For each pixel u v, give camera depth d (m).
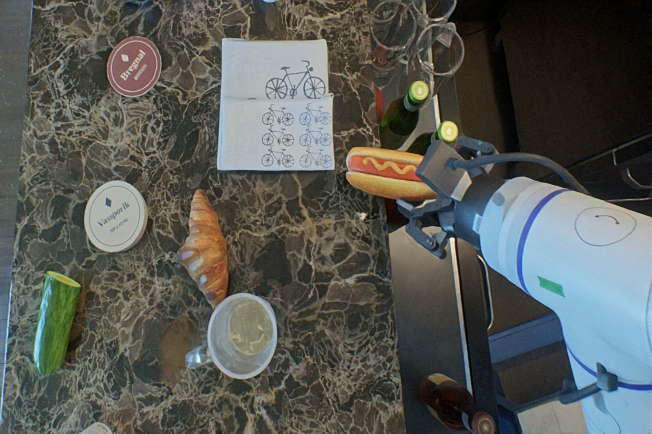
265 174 0.748
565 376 1.463
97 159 0.757
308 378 0.683
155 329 0.700
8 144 1.987
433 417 0.843
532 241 0.435
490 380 0.867
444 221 0.575
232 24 0.803
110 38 0.802
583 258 0.391
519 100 1.762
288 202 0.738
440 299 0.886
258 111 0.754
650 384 0.394
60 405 0.680
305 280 0.712
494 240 0.479
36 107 0.778
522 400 1.450
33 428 0.674
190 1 0.814
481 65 2.029
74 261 0.723
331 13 0.805
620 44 1.234
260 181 0.745
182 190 0.744
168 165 0.753
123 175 0.751
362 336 0.694
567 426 0.907
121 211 0.716
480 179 0.536
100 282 0.716
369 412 0.672
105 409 0.678
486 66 2.028
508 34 1.822
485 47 2.046
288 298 0.707
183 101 0.776
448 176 0.521
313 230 0.728
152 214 0.737
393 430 0.666
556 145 1.538
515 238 0.452
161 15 0.809
